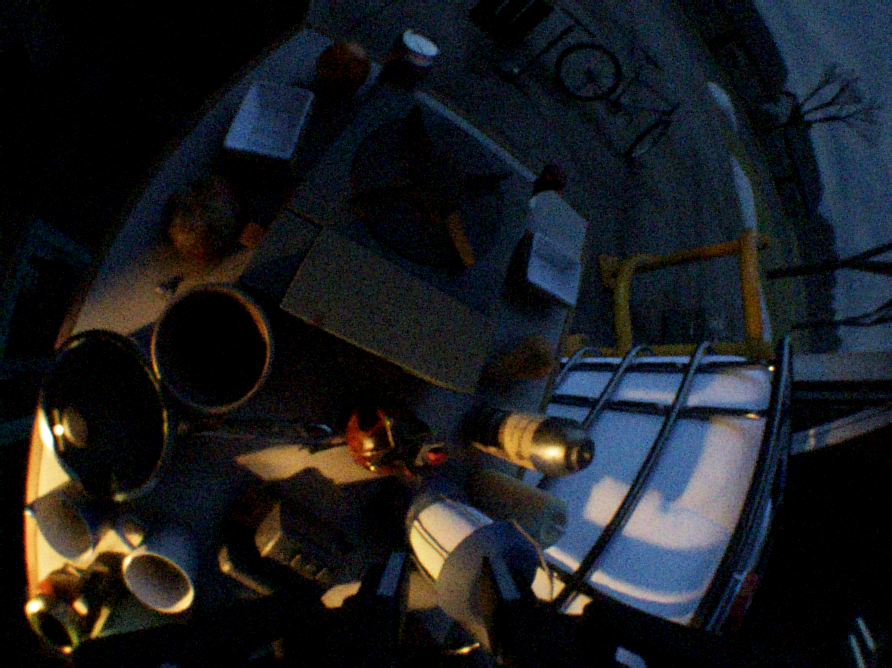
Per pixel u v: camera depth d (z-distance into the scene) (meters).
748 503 0.336
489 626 0.077
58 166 0.471
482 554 0.236
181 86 0.630
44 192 0.452
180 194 0.247
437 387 0.444
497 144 0.525
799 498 2.395
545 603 0.067
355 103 0.400
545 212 0.569
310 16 0.563
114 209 0.752
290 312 0.272
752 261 0.905
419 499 0.343
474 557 0.234
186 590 0.220
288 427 0.275
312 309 0.281
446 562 0.235
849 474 1.896
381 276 0.315
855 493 1.717
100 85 0.481
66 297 0.653
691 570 0.357
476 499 0.424
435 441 0.438
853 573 1.184
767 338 4.378
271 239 0.279
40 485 0.164
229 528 0.286
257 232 0.282
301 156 0.363
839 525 1.731
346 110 0.393
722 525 0.392
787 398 0.613
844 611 1.055
